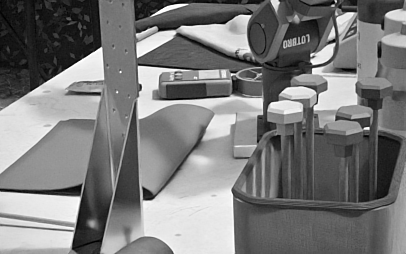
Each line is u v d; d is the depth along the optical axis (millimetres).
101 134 1192
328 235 927
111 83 1171
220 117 1630
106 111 1189
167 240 1243
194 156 1485
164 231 1266
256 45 1474
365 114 950
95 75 1856
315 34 1472
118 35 1138
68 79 1840
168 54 1943
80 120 1623
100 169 1201
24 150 1533
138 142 1148
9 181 1413
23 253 1227
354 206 913
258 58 1479
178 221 1290
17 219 1292
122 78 1150
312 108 1058
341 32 1989
